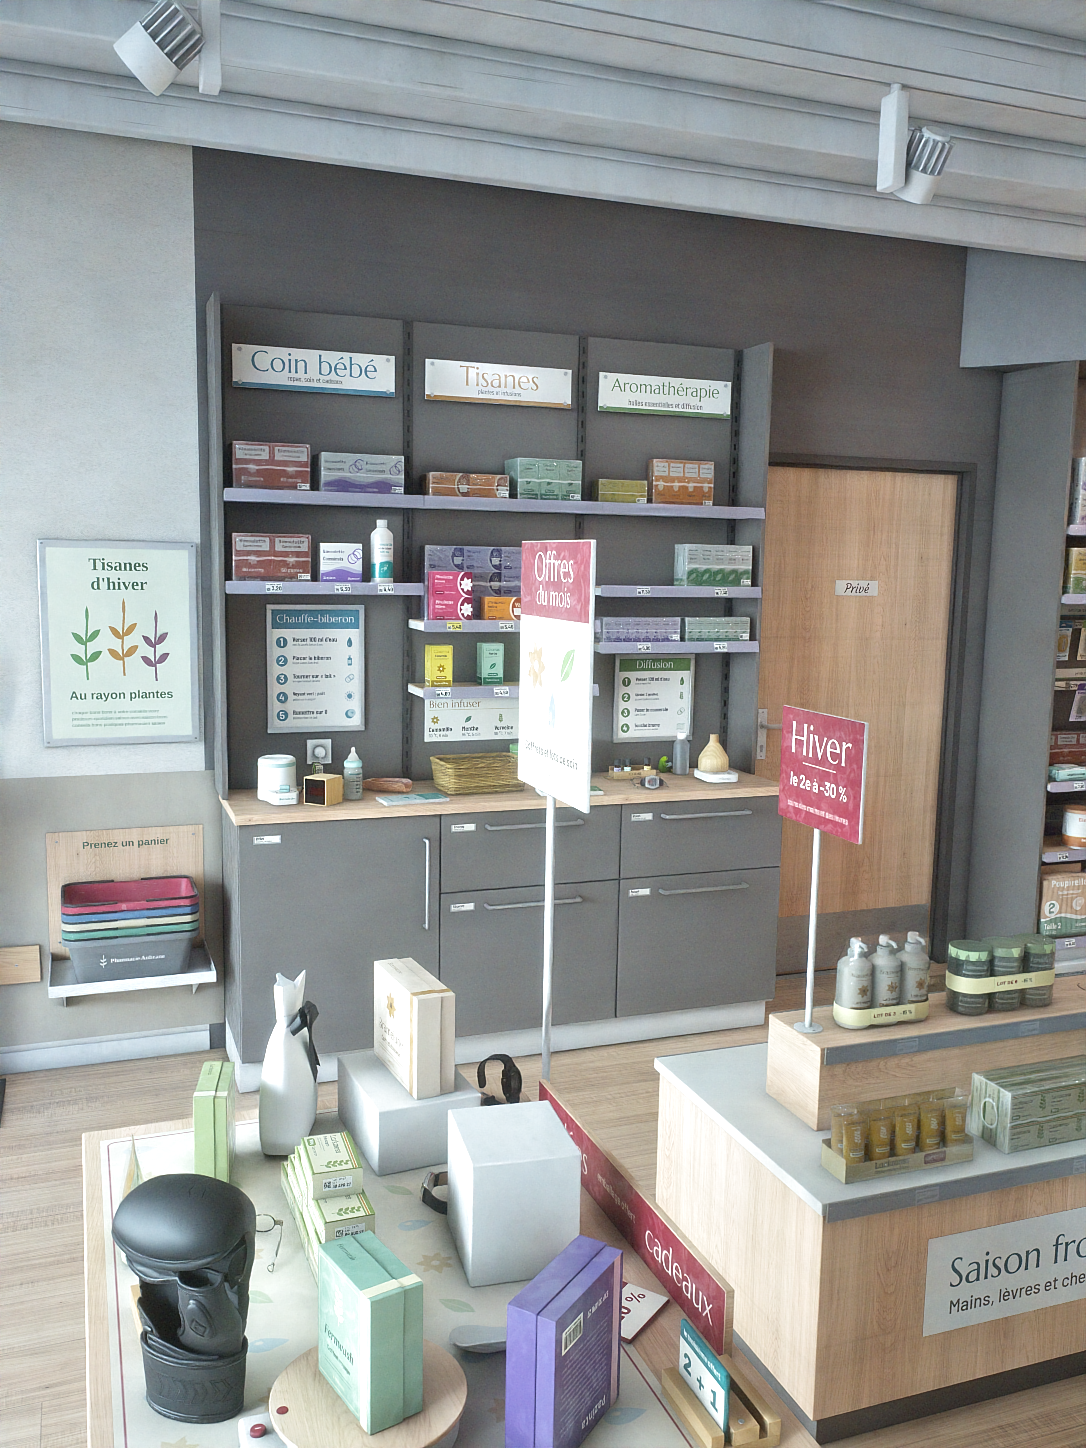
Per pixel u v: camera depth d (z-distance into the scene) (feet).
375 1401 3.960
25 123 12.028
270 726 13.494
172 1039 13.680
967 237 14.180
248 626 13.305
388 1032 6.315
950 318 16.006
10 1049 13.121
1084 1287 8.330
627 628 14.181
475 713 14.336
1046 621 15.800
